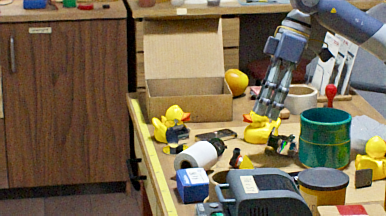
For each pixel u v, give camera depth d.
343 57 2.440
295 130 2.244
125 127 3.914
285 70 2.030
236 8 3.814
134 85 3.972
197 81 2.419
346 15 1.966
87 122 3.882
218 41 2.436
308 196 1.733
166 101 2.273
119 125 3.907
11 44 3.692
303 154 2.014
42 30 3.735
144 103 2.443
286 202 1.511
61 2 3.878
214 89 2.431
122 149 3.942
